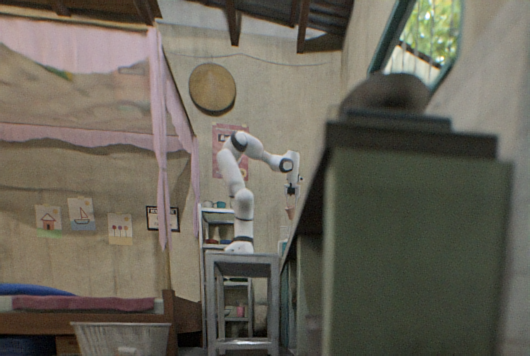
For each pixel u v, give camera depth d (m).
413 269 0.776
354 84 2.107
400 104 0.838
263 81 2.422
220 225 2.541
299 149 2.528
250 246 1.575
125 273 2.509
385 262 0.765
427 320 0.801
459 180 0.756
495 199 0.775
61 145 2.322
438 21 4.234
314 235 1.410
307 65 2.436
